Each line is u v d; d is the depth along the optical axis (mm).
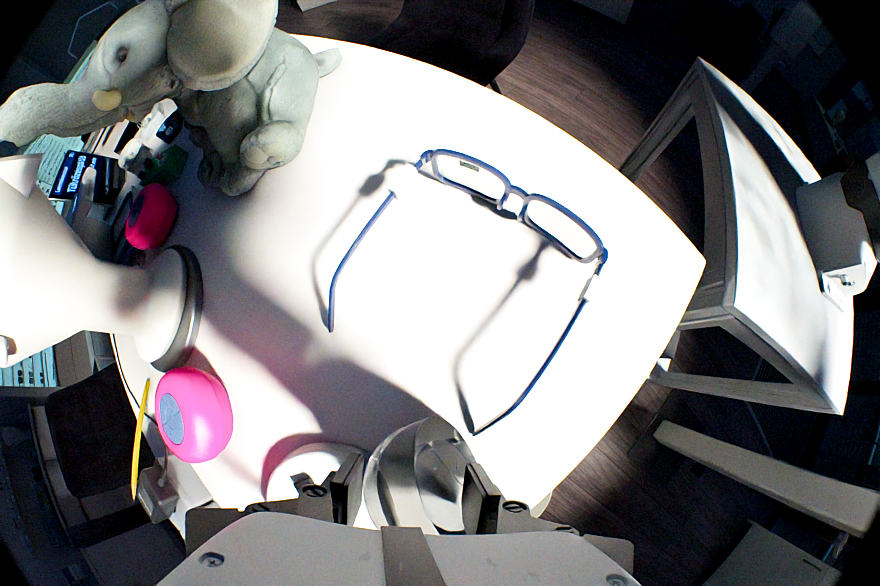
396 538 52
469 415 177
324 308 200
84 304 105
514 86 1032
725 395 384
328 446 177
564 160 190
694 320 205
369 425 184
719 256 163
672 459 736
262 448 193
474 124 204
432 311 189
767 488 206
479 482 105
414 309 190
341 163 215
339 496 87
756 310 128
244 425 198
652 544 684
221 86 117
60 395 295
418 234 197
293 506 74
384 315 193
